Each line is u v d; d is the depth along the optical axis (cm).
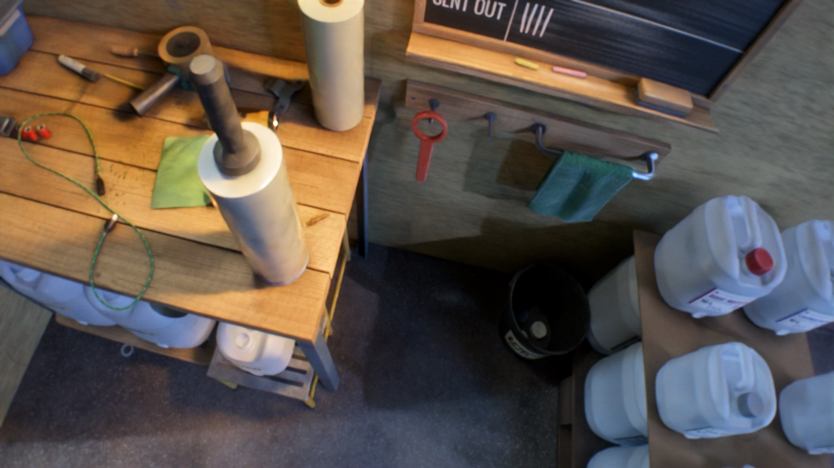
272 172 48.4
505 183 118.9
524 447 137.8
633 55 76.3
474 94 93.5
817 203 99.7
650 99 76.8
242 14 86.2
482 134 104.1
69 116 80.6
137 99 78.7
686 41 71.5
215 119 41.0
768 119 82.5
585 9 70.9
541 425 141.7
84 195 73.2
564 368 149.5
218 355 117.7
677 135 91.8
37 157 75.5
